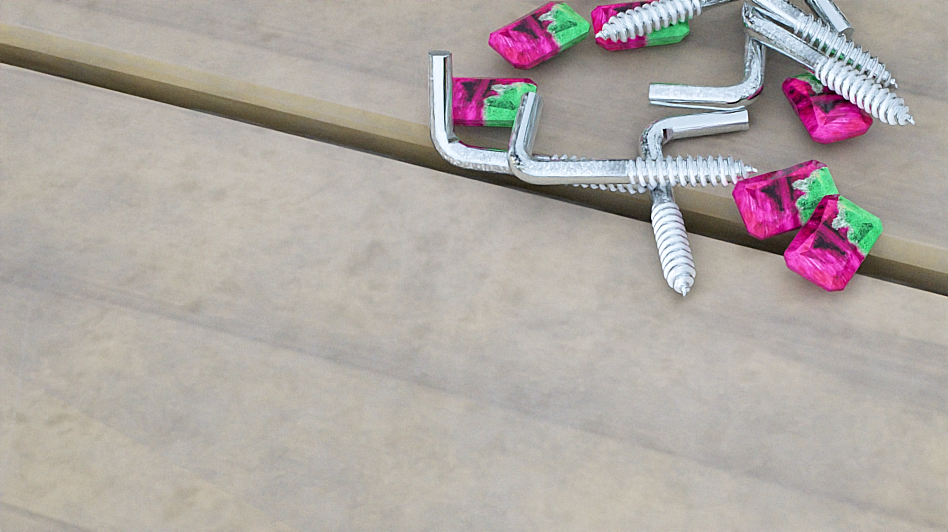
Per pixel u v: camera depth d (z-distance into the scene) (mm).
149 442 399
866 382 402
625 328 413
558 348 410
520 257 427
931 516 381
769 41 449
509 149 432
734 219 435
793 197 424
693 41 467
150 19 480
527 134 434
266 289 424
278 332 416
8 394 409
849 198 434
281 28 476
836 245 414
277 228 435
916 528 379
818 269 412
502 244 429
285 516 387
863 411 397
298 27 476
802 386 402
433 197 439
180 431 401
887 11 471
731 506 384
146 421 403
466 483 390
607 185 430
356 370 409
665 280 421
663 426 397
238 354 413
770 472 389
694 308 416
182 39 475
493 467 392
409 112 456
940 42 464
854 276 420
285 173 445
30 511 390
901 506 382
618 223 432
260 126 469
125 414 404
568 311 417
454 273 425
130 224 438
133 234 436
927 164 439
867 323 411
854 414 397
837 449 392
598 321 415
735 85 443
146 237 435
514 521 384
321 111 460
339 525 385
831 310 414
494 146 449
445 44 470
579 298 419
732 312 415
